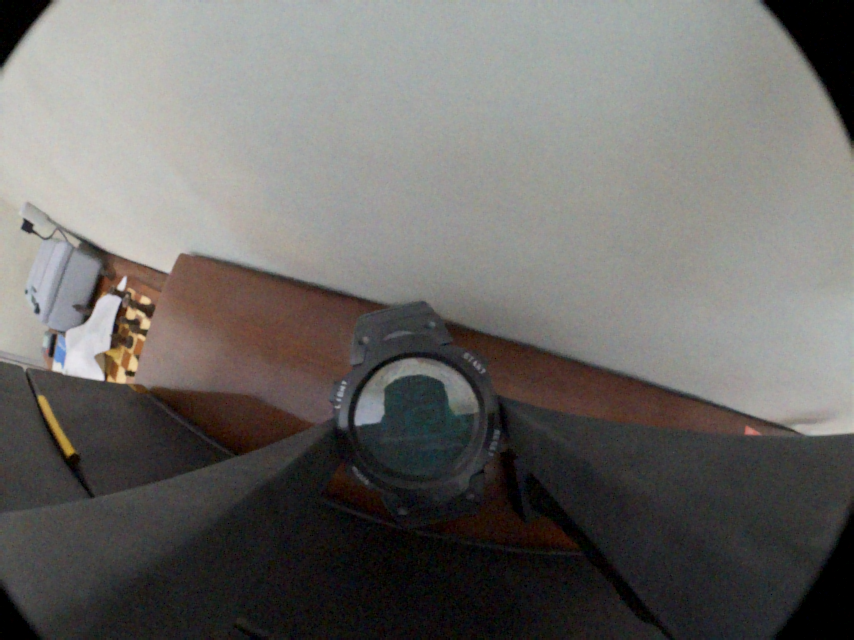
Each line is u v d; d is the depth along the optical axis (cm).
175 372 16.2
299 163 6.7
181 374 16.1
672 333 8.4
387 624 5.2
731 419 13.0
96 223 19.3
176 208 11.4
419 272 11.9
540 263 8.1
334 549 8.6
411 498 7.1
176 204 10.9
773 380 6.6
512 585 8.1
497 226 7.2
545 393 15.0
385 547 9.9
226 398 15.6
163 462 8.6
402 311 9.4
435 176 6.1
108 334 31.0
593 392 14.8
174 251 21.6
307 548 8.0
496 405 7.8
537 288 9.7
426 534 12.2
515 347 15.8
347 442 7.6
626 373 15.8
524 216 6.4
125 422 9.4
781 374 5.7
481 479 7.3
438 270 11.1
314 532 9.4
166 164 7.3
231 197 9.3
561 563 10.0
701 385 12.2
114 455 6.6
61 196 12.1
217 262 18.3
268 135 5.7
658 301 7.1
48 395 5.7
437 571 8.7
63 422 5.4
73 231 32.3
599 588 7.2
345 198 8.0
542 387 15.1
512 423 7.4
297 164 6.8
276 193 8.5
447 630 5.2
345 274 14.9
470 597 7.1
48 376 6.8
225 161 7.0
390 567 8.4
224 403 15.5
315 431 7.2
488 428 7.5
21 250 38.4
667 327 8.2
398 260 11.3
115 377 33.4
